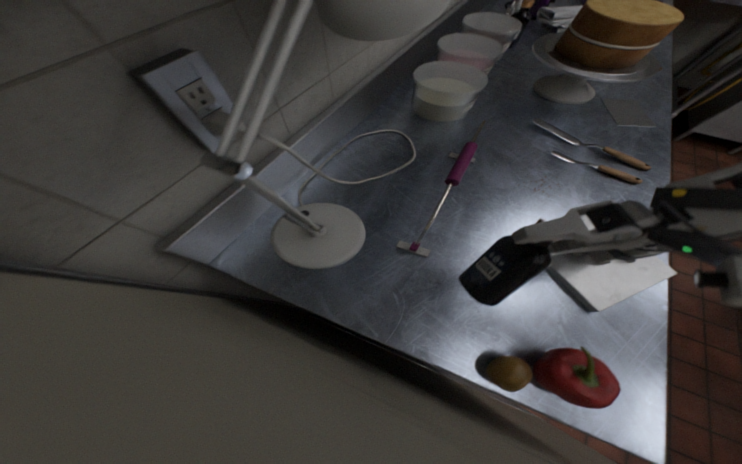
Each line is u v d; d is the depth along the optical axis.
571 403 0.304
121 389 0.124
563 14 0.852
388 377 0.422
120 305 0.233
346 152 0.572
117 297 0.251
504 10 1.023
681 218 0.175
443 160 0.567
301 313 0.854
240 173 0.188
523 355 0.364
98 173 0.242
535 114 0.665
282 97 0.389
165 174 0.298
